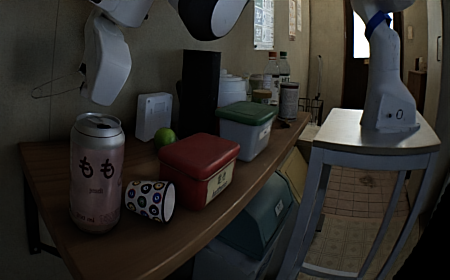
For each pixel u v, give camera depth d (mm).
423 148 164
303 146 1003
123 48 352
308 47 2333
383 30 407
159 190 243
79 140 217
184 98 529
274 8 1387
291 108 653
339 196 1095
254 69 1115
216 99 519
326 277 386
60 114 453
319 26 2315
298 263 524
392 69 361
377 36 418
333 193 1165
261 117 406
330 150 376
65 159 368
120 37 397
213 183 281
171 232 220
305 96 2231
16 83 397
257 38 1150
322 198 564
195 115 501
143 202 239
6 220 332
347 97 1927
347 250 560
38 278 339
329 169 581
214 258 562
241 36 1018
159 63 656
